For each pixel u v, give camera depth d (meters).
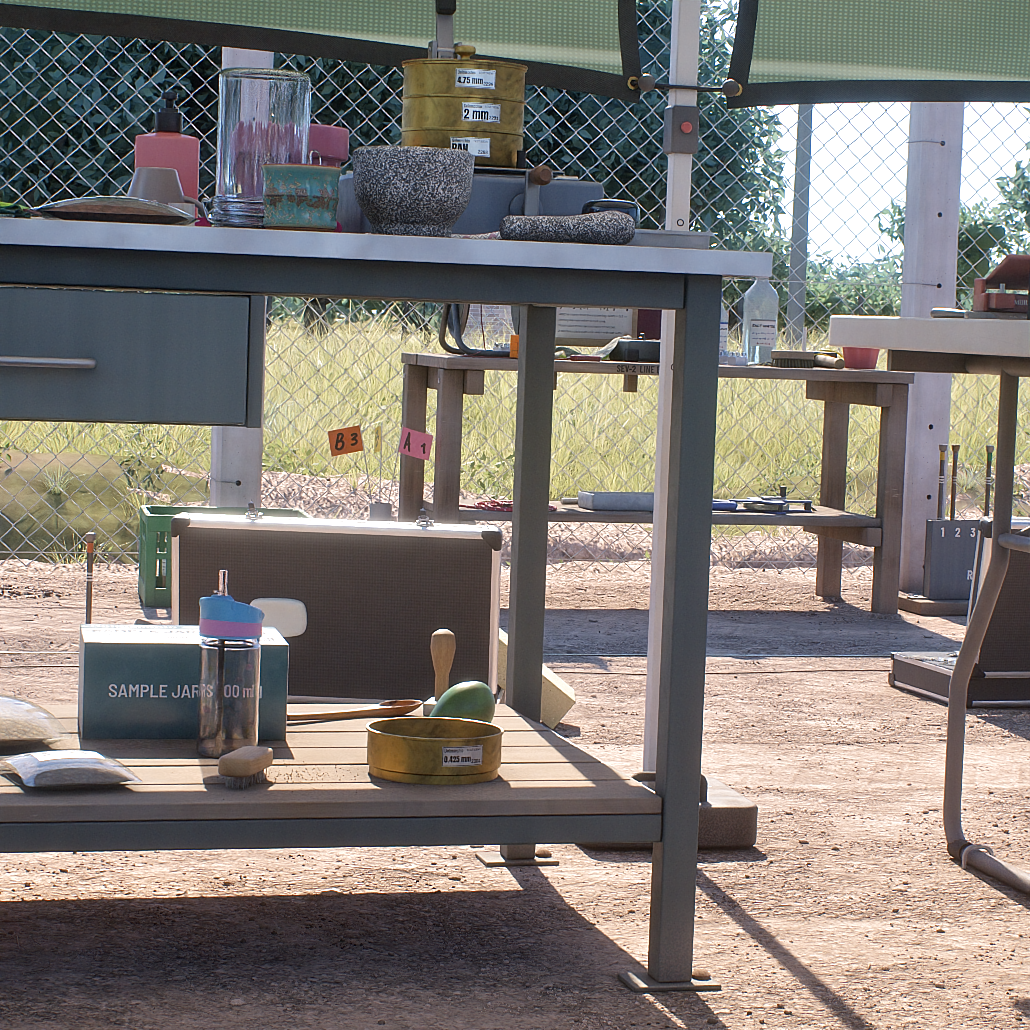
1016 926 3.206
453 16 3.516
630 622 6.277
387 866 3.415
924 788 4.148
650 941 2.866
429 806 2.760
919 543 7.271
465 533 4.279
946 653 5.322
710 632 6.135
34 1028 2.595
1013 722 4.893
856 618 6.549
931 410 7.247
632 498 6.512
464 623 4.314
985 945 3.100
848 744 4.551
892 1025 2.727
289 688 4.355
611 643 5.853
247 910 3.136
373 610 4.317
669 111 3.609
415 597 4.308
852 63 3.650
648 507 6.527
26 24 3.369
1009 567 4.964
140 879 3.283
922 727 4.789
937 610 6.687
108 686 3.061
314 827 2.731
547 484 3.427
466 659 4.327
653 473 10.859
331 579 4.309
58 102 48.555
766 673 5.451
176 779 2.826
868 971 2.953
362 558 4.298
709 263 2.744
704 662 2.823
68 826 2.664
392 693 4.347
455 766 2.848
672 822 2.828
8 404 2.597
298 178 2.652
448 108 3.161
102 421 2.639
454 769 2.849
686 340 2.787
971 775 4.287
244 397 2.658
